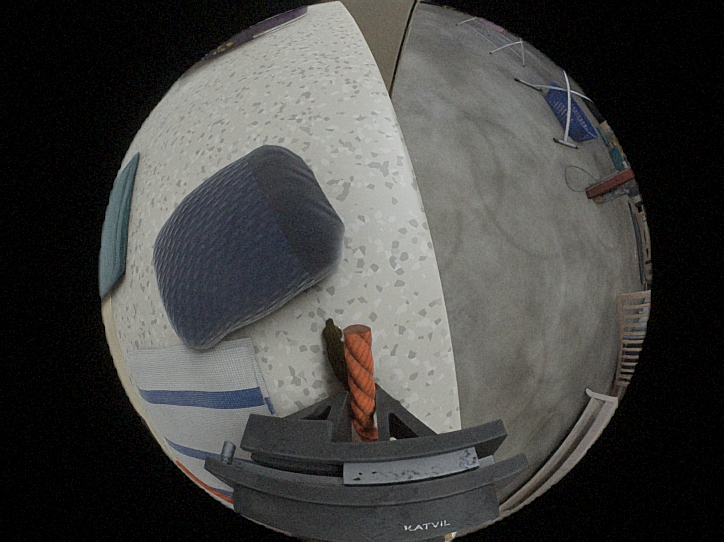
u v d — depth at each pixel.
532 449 1.011
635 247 1.306
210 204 0.101
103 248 0.100
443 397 0.146
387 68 0.585
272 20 0.123
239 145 0.146
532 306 1.068
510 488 0.972
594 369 1.104
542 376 1.048
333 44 0.163
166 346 0.128
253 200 0.102
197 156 0.142
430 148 1.080
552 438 1.031
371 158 0.154
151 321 0.128
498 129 1.144
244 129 0.147
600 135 1.408
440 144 1.088
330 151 0.152
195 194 0.103
